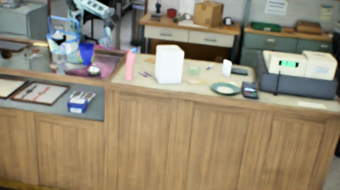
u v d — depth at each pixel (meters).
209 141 2.130
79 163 2.311
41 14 4.027
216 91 2.072
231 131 2.088
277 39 3.636
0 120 2.264
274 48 3.674
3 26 3.810
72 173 2.348
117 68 2.279
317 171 2.108
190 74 2.287
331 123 1.986
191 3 3.923
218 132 2.101
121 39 6.232
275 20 3.862
